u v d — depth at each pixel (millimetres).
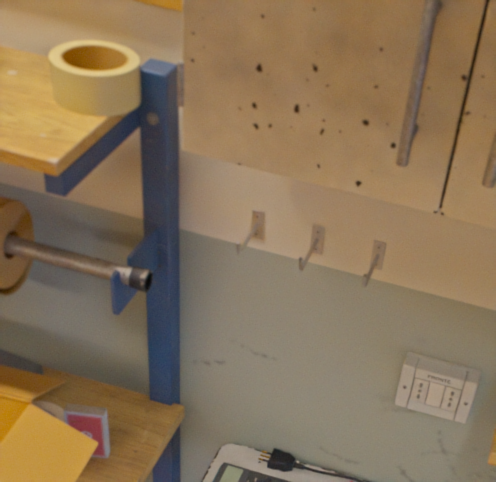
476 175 850
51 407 1403
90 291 1428
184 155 1216
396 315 1299
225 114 878
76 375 1493
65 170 983
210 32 827
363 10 777
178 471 1617
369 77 815
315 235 1243
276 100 854
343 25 790
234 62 840
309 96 842
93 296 1434
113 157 1249
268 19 804
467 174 852
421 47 743
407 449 1473
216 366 1464
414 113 783
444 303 1263
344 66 814
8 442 1156
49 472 1165
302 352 1394
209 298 1372
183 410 1471
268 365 1432
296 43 812
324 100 841
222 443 1585
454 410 1343
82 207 1321
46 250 1171
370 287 1279
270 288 1328
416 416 1419
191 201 1263
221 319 1394
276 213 1239
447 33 771
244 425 1539
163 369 1415
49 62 1135
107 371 1541
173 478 1598
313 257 1271
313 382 1430
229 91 861
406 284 1259
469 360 1318
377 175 878
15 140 980
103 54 1080
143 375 1524
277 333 1382
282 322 1365
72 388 1468
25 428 1182
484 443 1419
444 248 1204
